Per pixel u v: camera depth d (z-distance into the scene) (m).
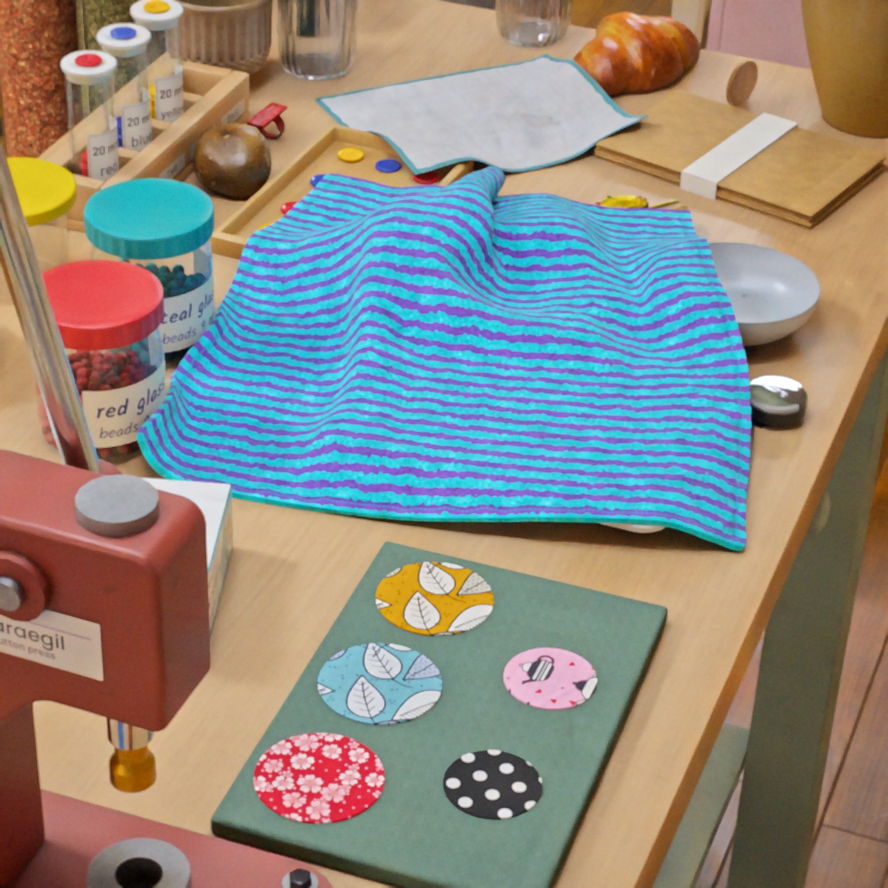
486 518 1.320
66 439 0.954
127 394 1.351
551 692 1.192
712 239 1.640
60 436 0.954
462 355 1.449
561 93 1.814
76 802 1.103
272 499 1.344
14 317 1.517
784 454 1.410
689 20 3.689
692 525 1.314
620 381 1.433
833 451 1.440
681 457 1.362
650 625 1.244
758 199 1.672
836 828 2.428
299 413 1.422
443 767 1.142
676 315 1.483
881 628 2.719
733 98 1.816
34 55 1.982
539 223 1.556
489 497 1.328
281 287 1.544
